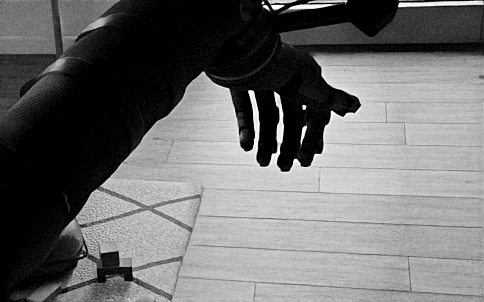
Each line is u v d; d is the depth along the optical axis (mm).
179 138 2989
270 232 2497
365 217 2520
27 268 561
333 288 2274
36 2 3600
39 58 3644
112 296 2301
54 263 2336
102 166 601
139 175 2811
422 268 2313
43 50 3668
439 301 2203
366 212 2540
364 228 2477
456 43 3388
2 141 574
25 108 594
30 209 554
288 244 2444
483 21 3328
